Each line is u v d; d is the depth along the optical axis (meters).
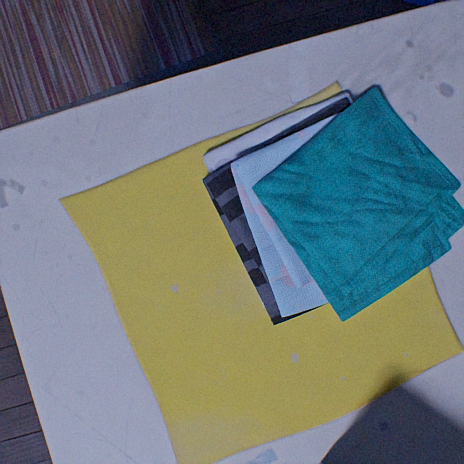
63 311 0.770
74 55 1.771
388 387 0.762
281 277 0.762
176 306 0.770
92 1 1.785
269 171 0.766
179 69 1.773
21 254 0.776
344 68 0.797
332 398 0.761
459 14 0.804
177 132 0.789
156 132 0.789
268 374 0.763
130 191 0.782
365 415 0.760
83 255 0.776
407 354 0.766
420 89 0.795
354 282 0.763
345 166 0.768
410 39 0.800
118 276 0.773
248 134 0.780
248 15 1.789
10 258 0.776
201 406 0.760
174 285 0.772
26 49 1.773
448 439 0.758
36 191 0.783
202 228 0.778
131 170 0.785
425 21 0.803
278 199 0.759
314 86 0.795
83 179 0.784
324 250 0.759
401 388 0.763
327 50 0.799
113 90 1.765
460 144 0.789
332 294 0.764
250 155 0.760
